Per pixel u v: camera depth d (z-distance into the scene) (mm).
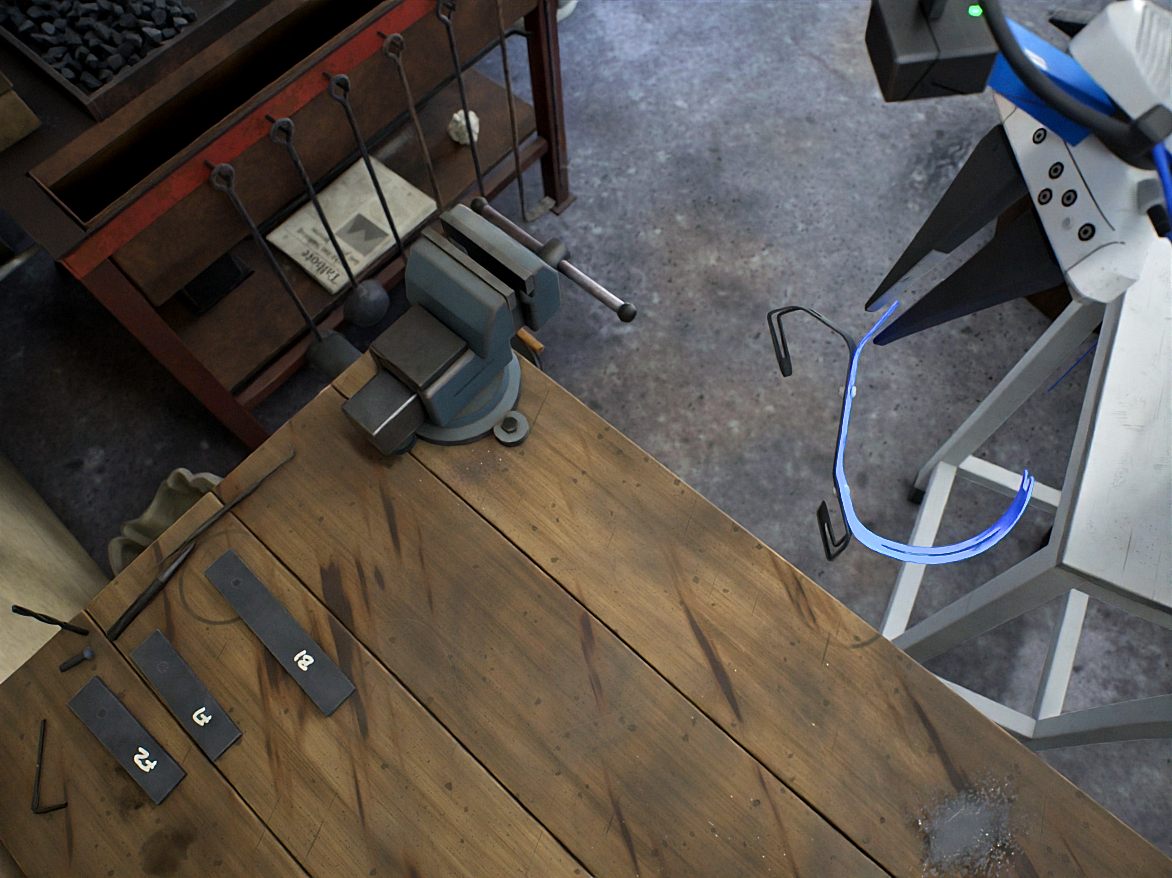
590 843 688
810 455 1774
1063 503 847
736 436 1801
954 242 459
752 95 2229
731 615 763
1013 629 1599
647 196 2097
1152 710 1032
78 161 1203
